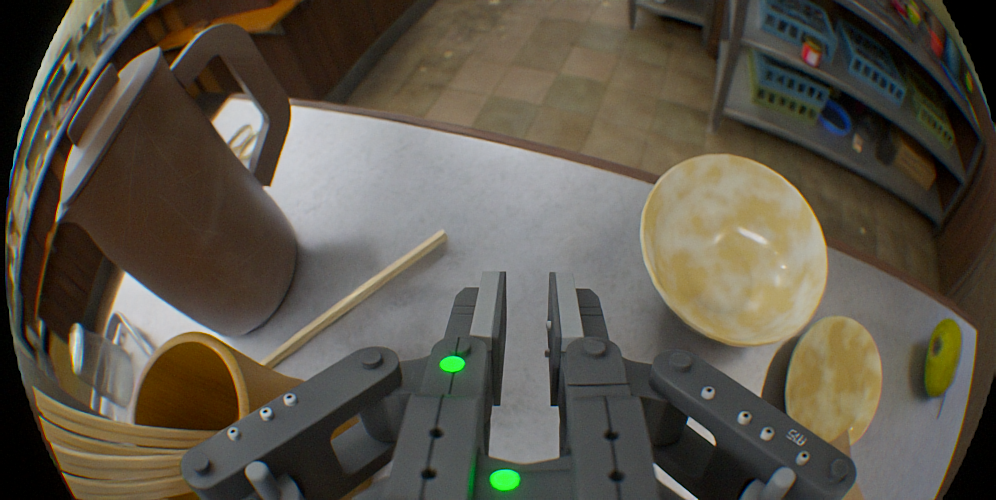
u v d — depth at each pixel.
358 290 0.294
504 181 0.332
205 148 0.208
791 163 1.380
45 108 1.052
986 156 0.447
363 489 0.230
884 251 1.157
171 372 0.172
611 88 1.624
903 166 1.116
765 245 0.260
